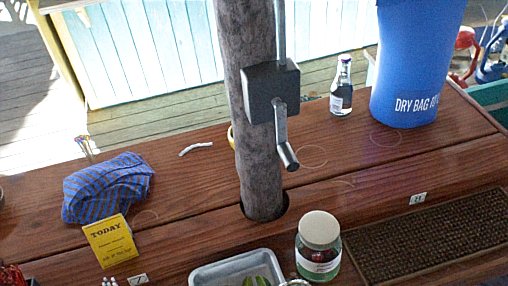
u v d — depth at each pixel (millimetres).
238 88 690
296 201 964
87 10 2686
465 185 986
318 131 1126
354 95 1222
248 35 622
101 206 963
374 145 1072
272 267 867
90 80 3004
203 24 2956
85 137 1050
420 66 973
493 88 1473
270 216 932
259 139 765
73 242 937
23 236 960
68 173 1092
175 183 1036
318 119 1161
